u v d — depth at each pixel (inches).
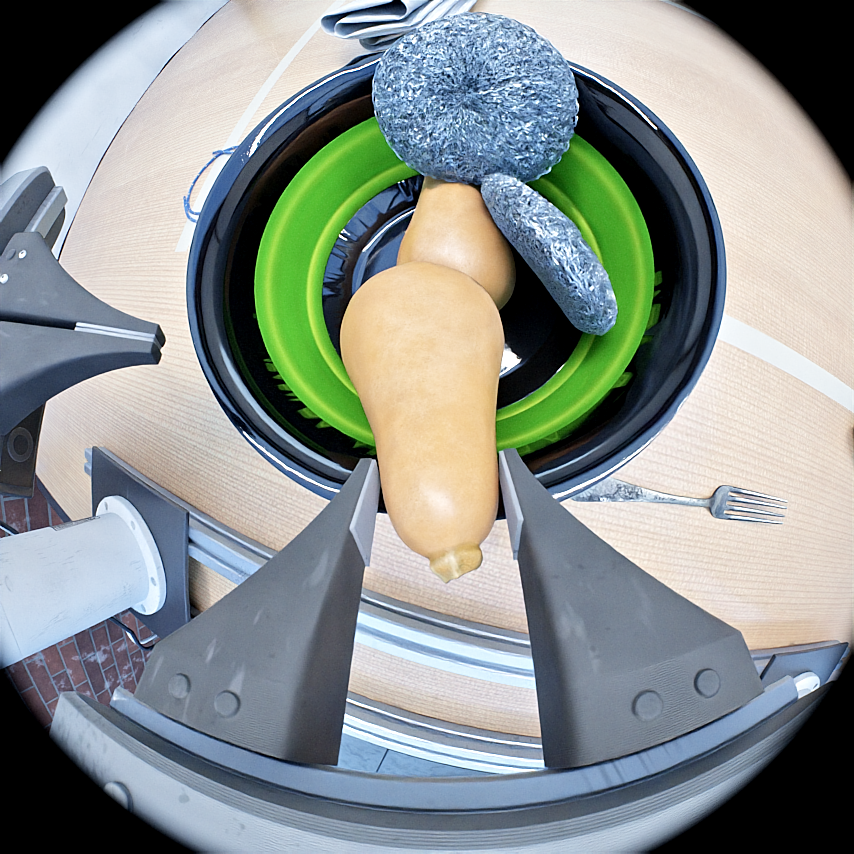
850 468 5.69
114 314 2.79
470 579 8.46
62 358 2.35
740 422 7.00
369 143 6.58
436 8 6.77
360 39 8.30
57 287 2.31
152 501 8.90
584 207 6.36
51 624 4.39
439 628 7.79
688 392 3.65
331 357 7.95
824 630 5.47
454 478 3.16
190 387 10.16
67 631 4.97
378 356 4.13
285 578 2.24
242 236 5.85
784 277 6.41
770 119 5.63
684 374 3.73
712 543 7.14
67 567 5.67
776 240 6.38
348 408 6.88
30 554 4.70
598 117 4.32
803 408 6.39
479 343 4.26
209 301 5.25
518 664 7.04
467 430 3.49
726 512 7.07
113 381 11.24
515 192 4.43
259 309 6.49
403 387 3.78
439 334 4.05
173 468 10.38
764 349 6.75
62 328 2.52
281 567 2.35
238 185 5.28
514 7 7.76
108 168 12.65
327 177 6.84
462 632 8.01
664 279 4.62
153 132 11.66
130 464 10.97
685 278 4.01
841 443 5.87
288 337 7.01
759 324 6.77
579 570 2.03
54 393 2.62
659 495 7.20
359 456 5.18
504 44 3.23
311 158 6.21
